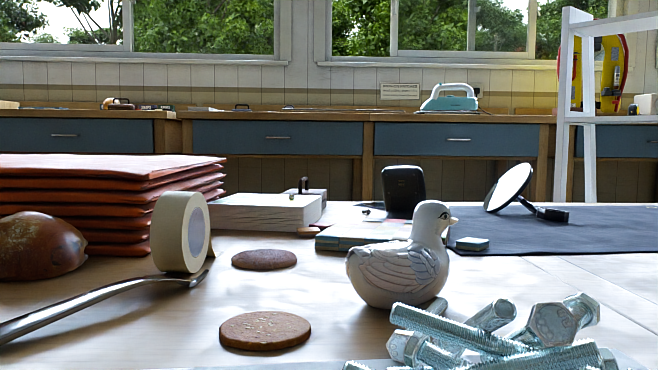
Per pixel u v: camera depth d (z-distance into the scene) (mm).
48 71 2946
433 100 2614
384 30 33676
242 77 2998
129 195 614
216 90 2998
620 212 1034
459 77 3055
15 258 501
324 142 2444
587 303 298
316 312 427
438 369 273
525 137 2486
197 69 2982
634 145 2514
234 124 2418
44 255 510
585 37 1801
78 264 545
